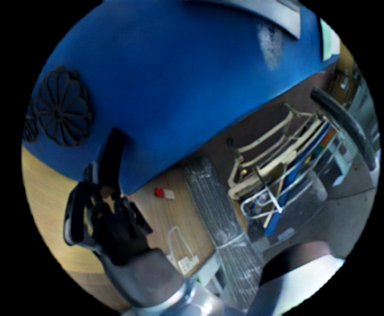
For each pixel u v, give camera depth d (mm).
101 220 56
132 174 281
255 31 94
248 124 1490
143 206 613
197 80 161
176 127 222
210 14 65
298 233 1473
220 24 83
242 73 174
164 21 62
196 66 139
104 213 60
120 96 124
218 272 797
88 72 64
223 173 2614
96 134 144
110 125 149
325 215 1047
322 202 1642
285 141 2958
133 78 114
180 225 800
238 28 91
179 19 65
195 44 108
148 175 317
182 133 242
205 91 184
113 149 128
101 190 95
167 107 179
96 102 106
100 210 60
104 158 105
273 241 2056
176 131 230
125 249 54
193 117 221
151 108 166
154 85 138
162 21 61
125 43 66
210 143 1500
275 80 204
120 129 166
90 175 75
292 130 2525
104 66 75
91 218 54
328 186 1968
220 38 106
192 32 89
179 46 104
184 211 993
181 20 68
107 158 110
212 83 175
